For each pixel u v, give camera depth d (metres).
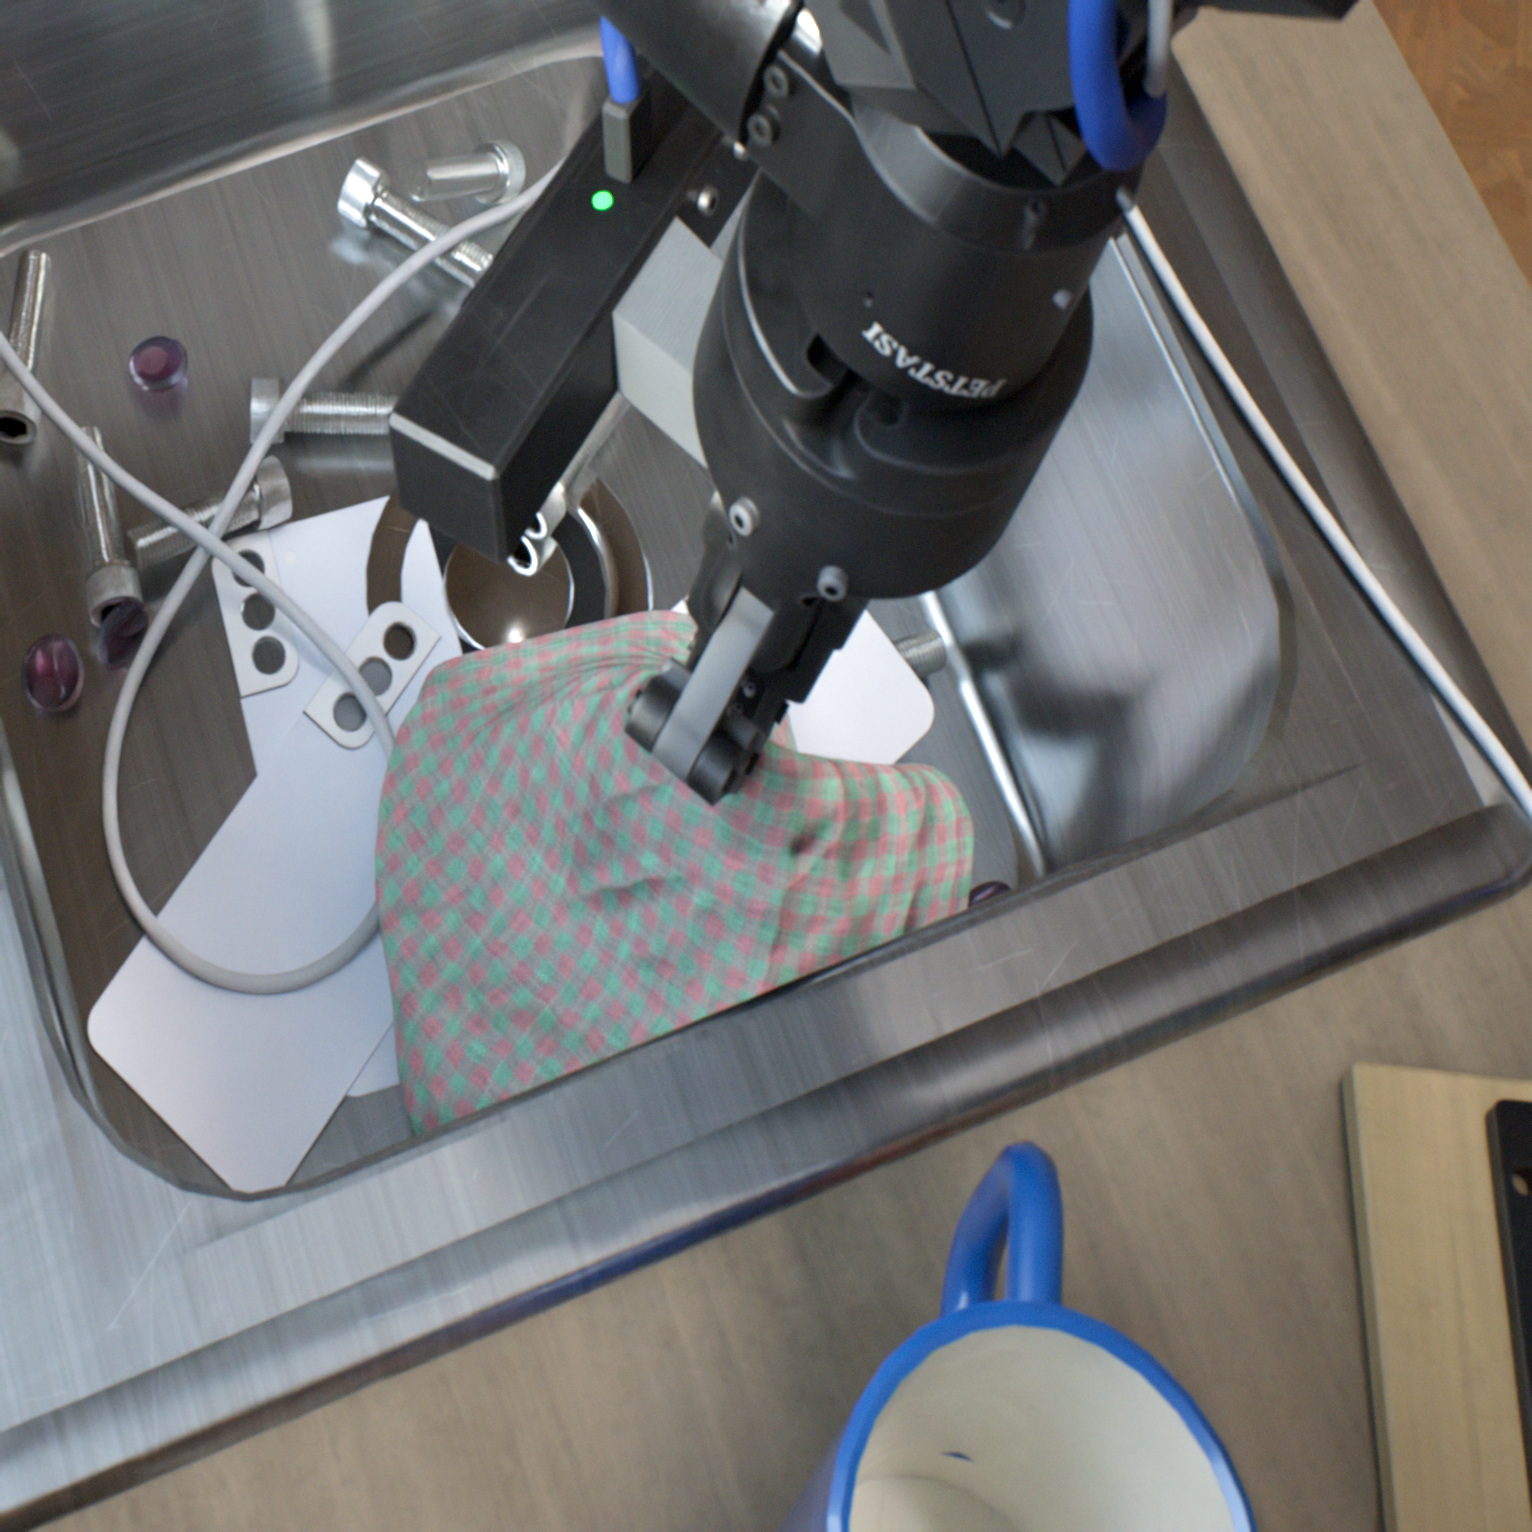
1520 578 0.665
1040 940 0.624
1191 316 0.687
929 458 0.531
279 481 0.828
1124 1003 0.616
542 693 0.773
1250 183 0.711
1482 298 0.697
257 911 0.788
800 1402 0.584
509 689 0.798
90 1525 0.573
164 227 0.884
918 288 0.506
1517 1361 0.577
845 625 0.598
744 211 0.553
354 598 0.829
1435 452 0.679
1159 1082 0.613
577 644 0.807
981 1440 0.547
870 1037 0.614
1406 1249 0.589
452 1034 0.750
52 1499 0.572
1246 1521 0.480
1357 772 0.641
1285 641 0.657
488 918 0.764
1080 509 0.743
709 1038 0.614
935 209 0.493
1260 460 0.675
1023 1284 0.511
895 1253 0.597
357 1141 0.762
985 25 0.444
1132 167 0.498
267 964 0.781
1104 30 0.414
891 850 0.717
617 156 0.609
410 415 0.587
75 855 0.796
